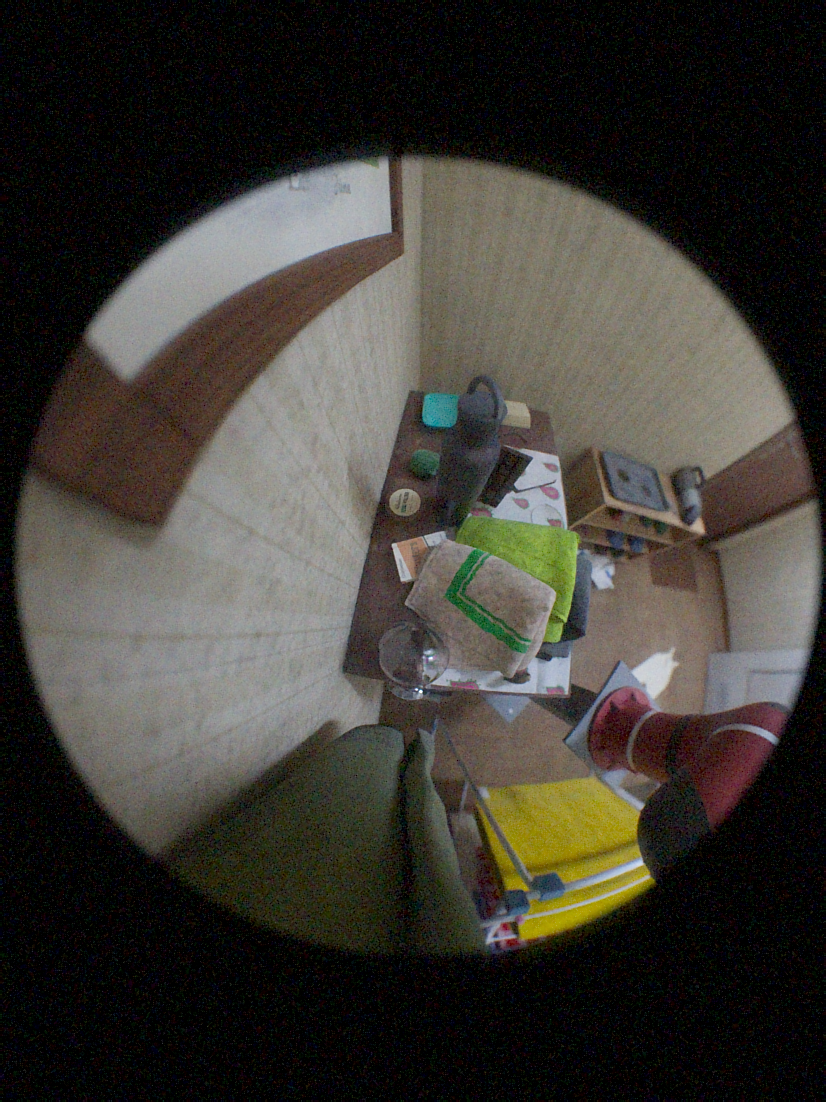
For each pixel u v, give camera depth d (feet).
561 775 2.784
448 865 0.200
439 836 0.266
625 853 0.639
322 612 0.774
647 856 0.230
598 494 2.439
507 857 0.889
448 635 1.036
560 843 0.930
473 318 1.507
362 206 0.262
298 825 0.254
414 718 3.178
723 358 0.829
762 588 2.476
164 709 0.204
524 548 1.002
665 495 2.385
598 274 0.846
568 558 0.927
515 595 0.872
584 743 1.163
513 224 0.704
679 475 2.309
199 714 0.267
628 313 1.023
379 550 1.272
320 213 0.186
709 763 0.317
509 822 1.255
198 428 0.186
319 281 0.273
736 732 0.320
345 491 0.830
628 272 0.719
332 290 0.320
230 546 0.341
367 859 0.209
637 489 2.373
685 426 1.728
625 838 0.777
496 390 0.528
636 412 1.887
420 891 0.165
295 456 0.485
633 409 1.870
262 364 0.245
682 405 1.527
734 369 0.829
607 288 0.918
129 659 0.164
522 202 0.527
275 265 0.193
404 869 0.217
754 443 1.287
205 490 0.271
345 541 0.914
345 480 0.811
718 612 3.554
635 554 3.648
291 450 0.465
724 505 2.602
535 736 3.044
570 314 1.244
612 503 2.303
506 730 3.096
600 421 2.187
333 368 0.544
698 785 0.283
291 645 0.581
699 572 3.899
